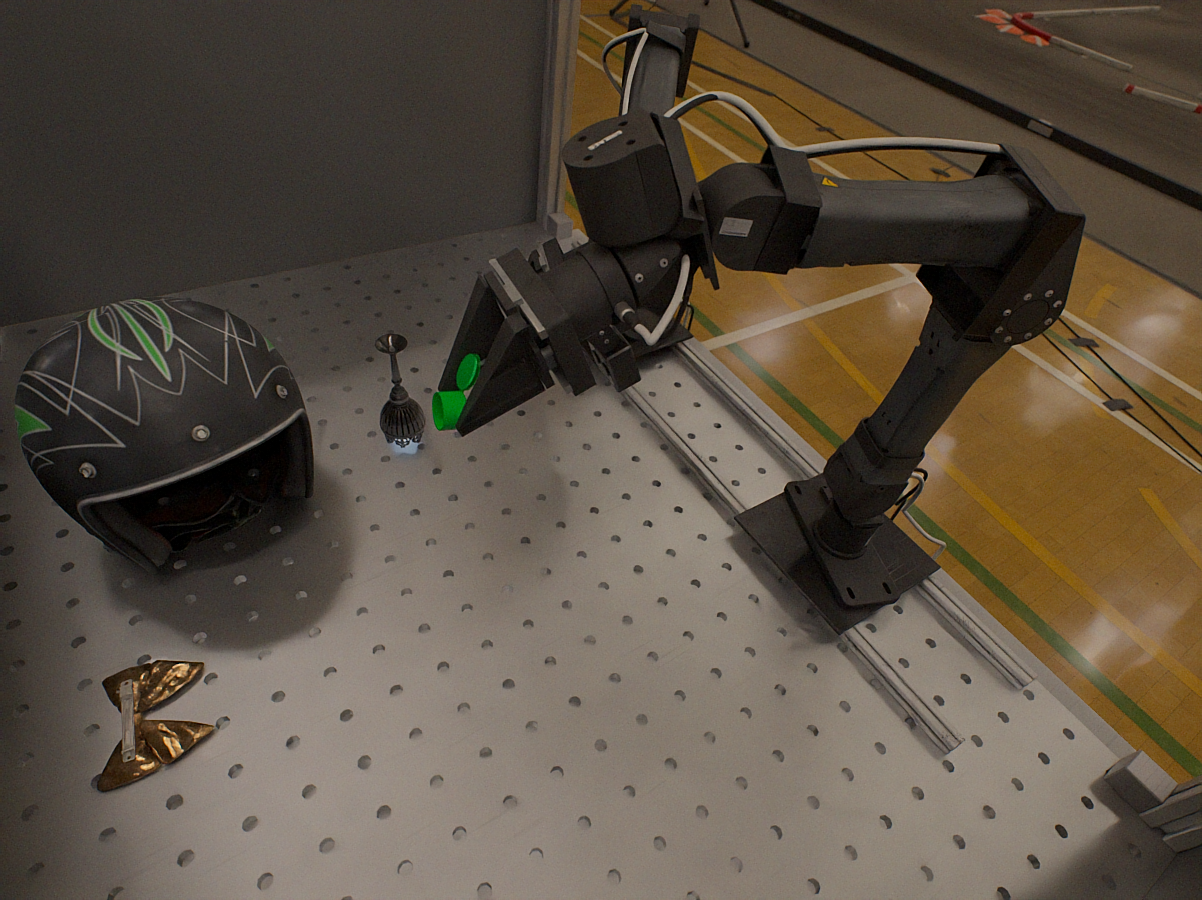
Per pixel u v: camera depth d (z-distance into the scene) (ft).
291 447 2.420
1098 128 15.140
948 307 1.887
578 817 2.024
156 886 1.787
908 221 1.569
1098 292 9.846
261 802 1.950
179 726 2.038
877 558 2.690
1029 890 2.036
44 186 2.887
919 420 2.126
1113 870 2.104
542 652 2.371
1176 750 5.044
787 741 2.259
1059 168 13.109
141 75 2.817
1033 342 8.706
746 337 8.008
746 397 3.474
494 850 1.938
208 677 2.190
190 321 2.085
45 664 2.140
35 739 1.991
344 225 3.733
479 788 2.045
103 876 1.788
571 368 1.542
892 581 2.620
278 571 2.462
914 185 1.629
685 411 3.329
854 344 8.186
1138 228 11.583
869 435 2.291
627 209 1.420
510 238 4.245
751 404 3.324
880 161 12.290
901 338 8.399
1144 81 18.511
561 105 3.856
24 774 1.926
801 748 2.248
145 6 2.680
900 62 16.295
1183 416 7.982
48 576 2.342
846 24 18.845
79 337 1.971
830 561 2.651
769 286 8.864
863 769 2.226
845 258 1.618
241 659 2.226
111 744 2.006
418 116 3.556
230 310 3.465
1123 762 2.281
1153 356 8.826
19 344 3.092
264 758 2.030
